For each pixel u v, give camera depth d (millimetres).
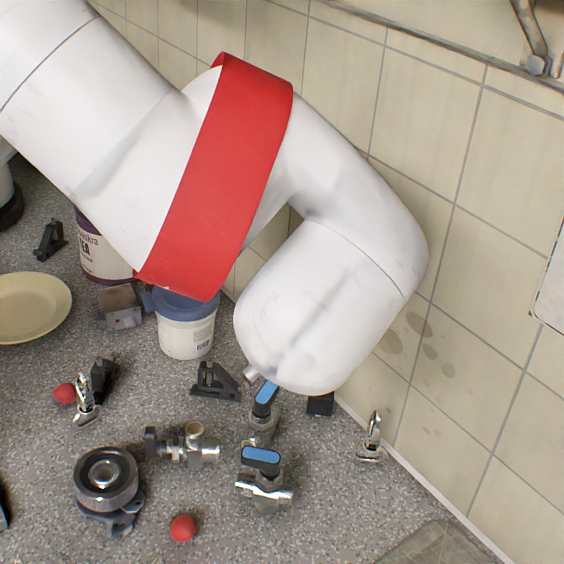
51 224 918
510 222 474
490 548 578
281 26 633
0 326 788
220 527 585
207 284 322
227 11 703
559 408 480
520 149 451
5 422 669
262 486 577
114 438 663
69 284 875
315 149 326
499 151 466
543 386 488
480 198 492
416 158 535
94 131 294
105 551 556
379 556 568
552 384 480
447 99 492
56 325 775
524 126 443
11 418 675
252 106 315
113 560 550
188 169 304
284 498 584
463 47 472
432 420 605
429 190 533
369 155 581
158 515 591
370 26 537
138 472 630
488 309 514
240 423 691
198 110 317
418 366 602
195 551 563
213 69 339
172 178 303
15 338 756
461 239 518
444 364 572
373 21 531
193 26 770
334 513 604
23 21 282
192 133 309
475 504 585
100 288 872
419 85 511
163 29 833
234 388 709
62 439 657
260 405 624
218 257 314
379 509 610
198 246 311
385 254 341
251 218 313
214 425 687
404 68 519
